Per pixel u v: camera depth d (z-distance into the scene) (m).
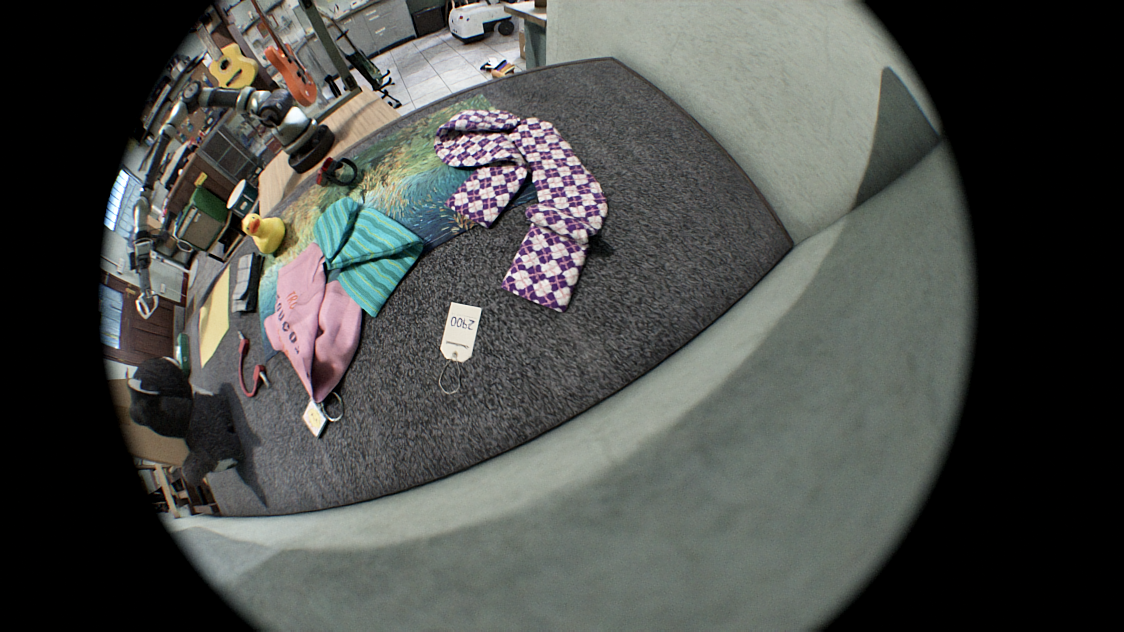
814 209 0.232
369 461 0.220
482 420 0.236
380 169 0.318
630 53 0.372
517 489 0.139
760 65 0.177
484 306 0.266
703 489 0.062
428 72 1.619
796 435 0.050
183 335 0.225
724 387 0.120
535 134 0.317
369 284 0.263
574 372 0.248
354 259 0.256
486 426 0.235
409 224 0.291
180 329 0.930
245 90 0.198
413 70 1.655
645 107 0.353
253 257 0.267
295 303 0.247
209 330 0.252
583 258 0.272
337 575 0.057
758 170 0.301
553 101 0.352
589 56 0.474
